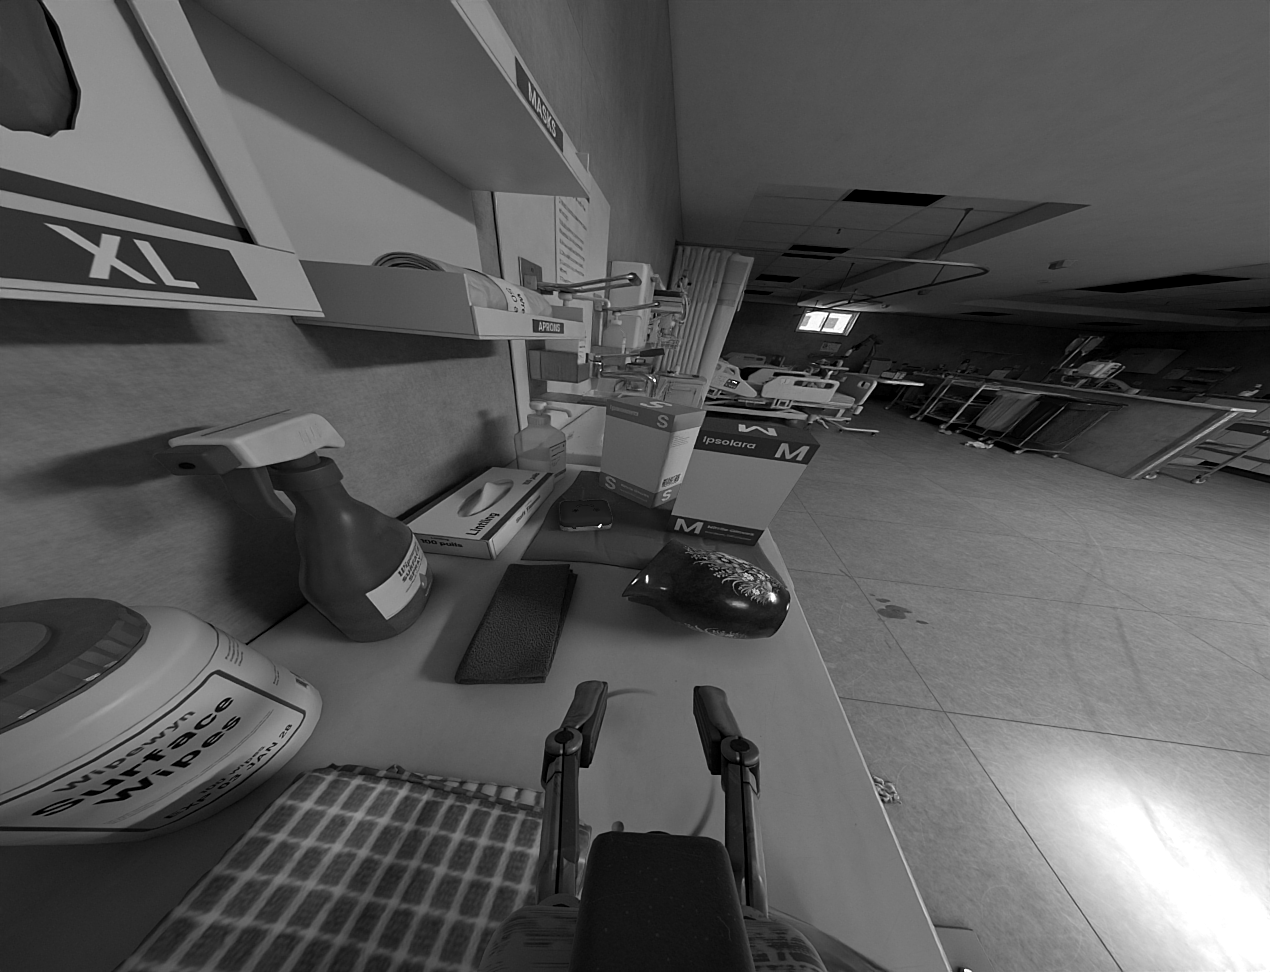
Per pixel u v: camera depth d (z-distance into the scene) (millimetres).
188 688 141
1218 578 1641
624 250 1125
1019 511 2207
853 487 2360
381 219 287
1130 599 1428
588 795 196
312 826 139
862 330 7491
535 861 141
